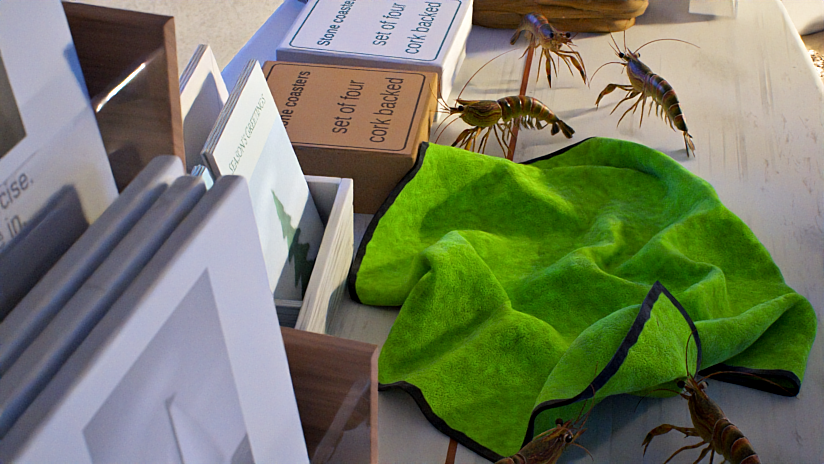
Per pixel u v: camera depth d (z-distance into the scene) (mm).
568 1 1162
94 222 288
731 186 977
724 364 802
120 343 256
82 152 305
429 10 1099
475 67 1125
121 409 256
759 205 957
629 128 1045
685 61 1139
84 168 306
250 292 306
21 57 285
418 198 918
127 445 259
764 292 861
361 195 933
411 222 914
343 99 973
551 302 848
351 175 922
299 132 933
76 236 303
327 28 1068
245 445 306
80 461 244
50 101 294
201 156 773
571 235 917
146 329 264
